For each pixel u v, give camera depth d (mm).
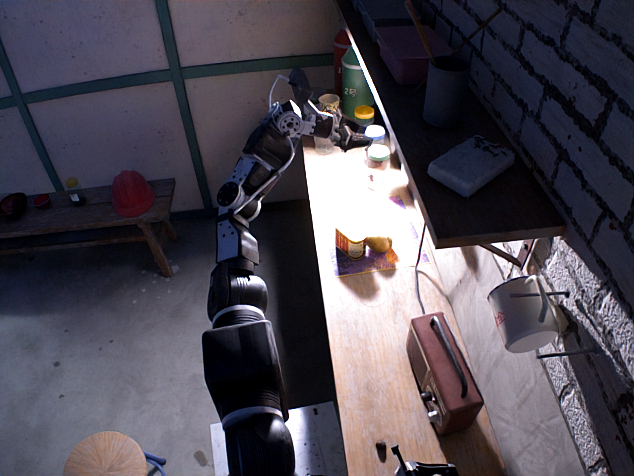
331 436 1360
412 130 796
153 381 2007
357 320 1160
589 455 581
